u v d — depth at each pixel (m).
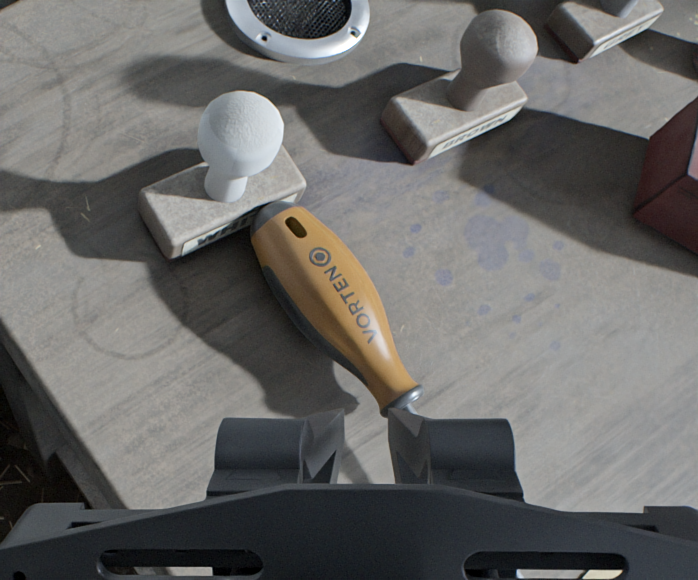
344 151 0.381
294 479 0.208
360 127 0.383
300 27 0.382
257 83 0.377
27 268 0.357
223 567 0.213
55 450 0.968
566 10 0.382
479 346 0.385
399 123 0.370
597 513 0.190
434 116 0.365
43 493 1.140
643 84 0.410
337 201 0.379
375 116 0.385
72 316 0.359
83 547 0.184
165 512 0.179
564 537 0.172
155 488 0.361
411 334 0.381
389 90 0.387
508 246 0.390
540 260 0.393
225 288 0.369
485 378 0.385
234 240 0.371
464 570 0.180
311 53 0.374
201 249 0.369
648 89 0.410
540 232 0.394
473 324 0.385
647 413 0.397
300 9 0.383
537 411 0.388
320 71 0.382
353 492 0.173
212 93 0.373
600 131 0.403
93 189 0.363
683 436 0.399
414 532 0.175
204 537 0.180
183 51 0.373
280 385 0.371
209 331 0.367
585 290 0.395
